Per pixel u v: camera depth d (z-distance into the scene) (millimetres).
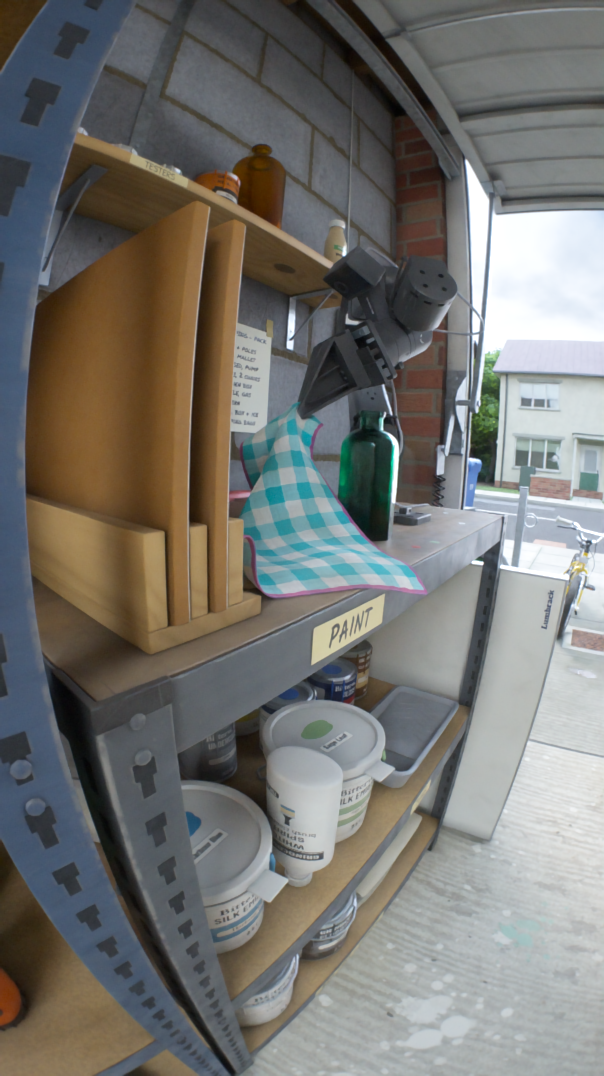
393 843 796
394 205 1205
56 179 95
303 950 506
